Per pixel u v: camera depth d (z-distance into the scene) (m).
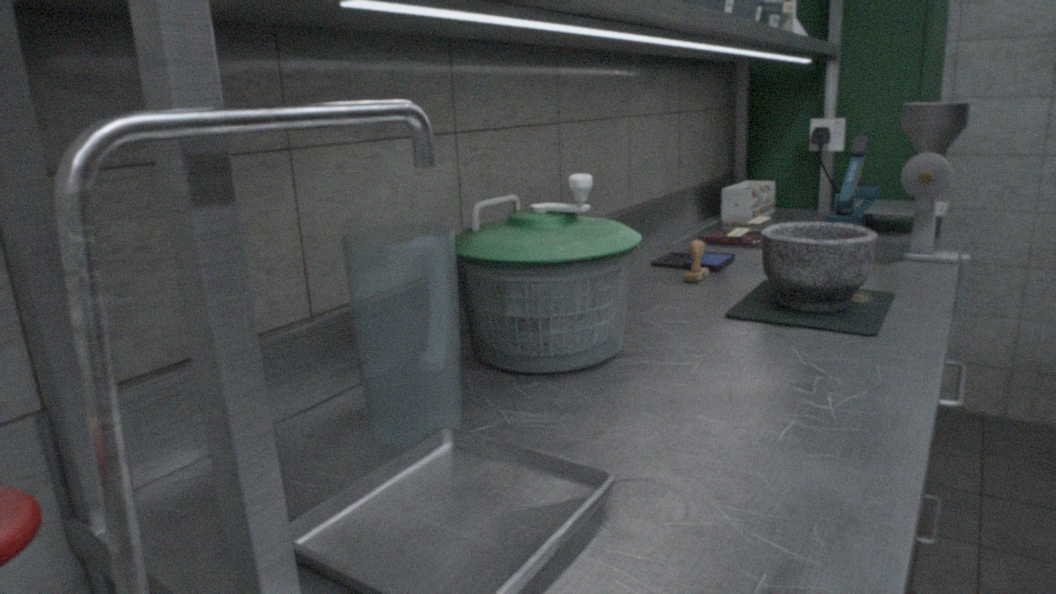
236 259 0.395
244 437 0.413
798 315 1.043
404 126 0.921
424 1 0.552
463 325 1.045
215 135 0.351
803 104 1.999
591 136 1.357
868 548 0.512
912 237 1.364
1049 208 2.343
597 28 0.794
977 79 2.368
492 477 0.635
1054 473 2.188
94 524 0.582
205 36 0.363
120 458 0.323
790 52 1.553
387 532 0.559
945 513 2.020
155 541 0.562
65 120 0.576
